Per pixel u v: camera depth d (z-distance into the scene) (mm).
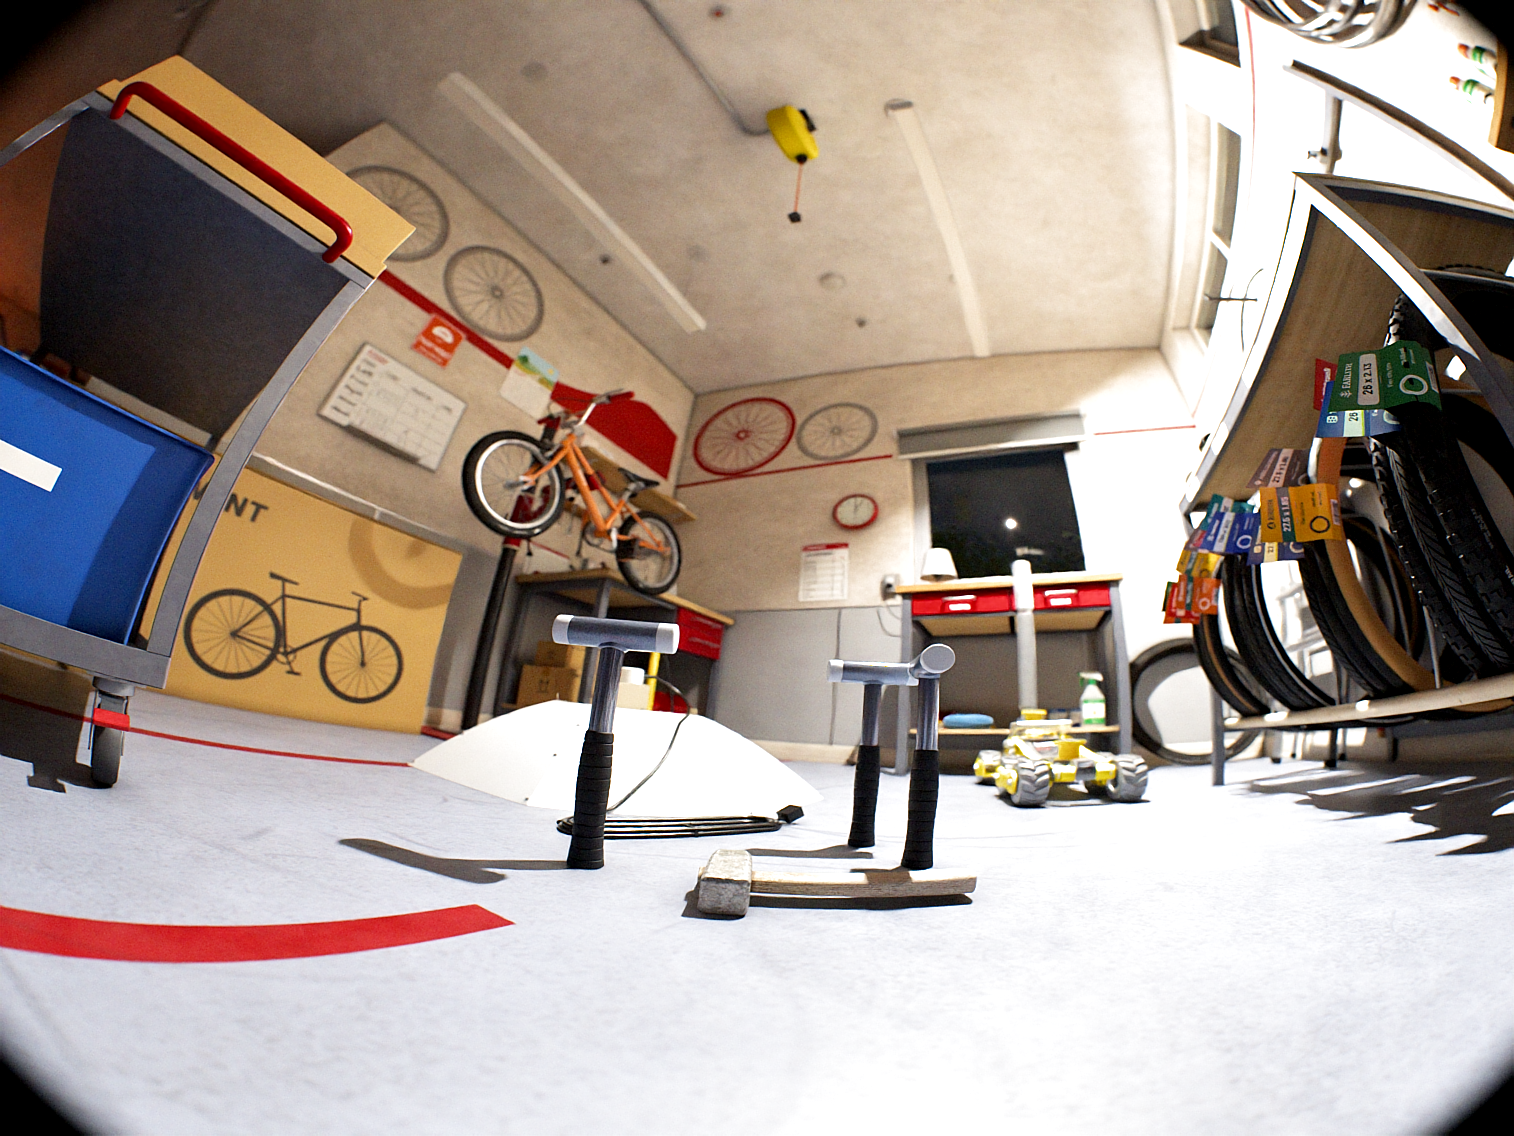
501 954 246
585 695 2033
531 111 1598
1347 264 441
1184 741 1885
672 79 1458
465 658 2148
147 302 441
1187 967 204
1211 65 684
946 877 435
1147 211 1716
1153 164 1439
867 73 1357
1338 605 501
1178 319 2243
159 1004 62
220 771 458
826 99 1525
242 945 144
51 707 342
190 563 368
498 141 1335
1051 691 2254
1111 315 2495
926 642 2554
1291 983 135
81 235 246
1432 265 336
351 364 1675
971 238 2213
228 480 409
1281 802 677
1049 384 2870
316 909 226
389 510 1879
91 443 276
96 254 297
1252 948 199
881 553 2914
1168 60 865
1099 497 2501
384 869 343
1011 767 1212
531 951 260
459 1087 102
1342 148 477
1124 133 1334
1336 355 641
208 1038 61
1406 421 301
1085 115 1312
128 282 383
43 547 233
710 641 2899
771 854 625
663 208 2272
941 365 3255
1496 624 230
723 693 2966
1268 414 880
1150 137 1302
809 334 3227
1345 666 528
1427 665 728
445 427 2117
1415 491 312
